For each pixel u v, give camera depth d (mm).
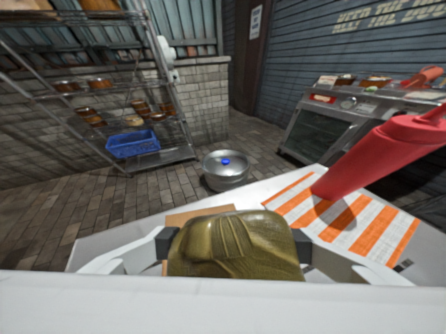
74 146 1304
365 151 148
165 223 218
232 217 71
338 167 185
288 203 234
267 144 1815
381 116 693
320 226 200
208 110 1491
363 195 237
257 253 62
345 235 188
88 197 1260
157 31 975
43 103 988
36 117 1036
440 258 165
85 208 1164
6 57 833
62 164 1407
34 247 931
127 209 1131
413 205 1007
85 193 1302
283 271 61
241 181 1081
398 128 122
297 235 75
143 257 69
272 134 2035
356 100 750
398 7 848
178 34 1010
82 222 1062
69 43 876
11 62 854
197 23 999
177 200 1172
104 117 1194
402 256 169
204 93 1328
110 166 1635
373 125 801
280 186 270
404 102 610
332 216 211
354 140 889
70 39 862
